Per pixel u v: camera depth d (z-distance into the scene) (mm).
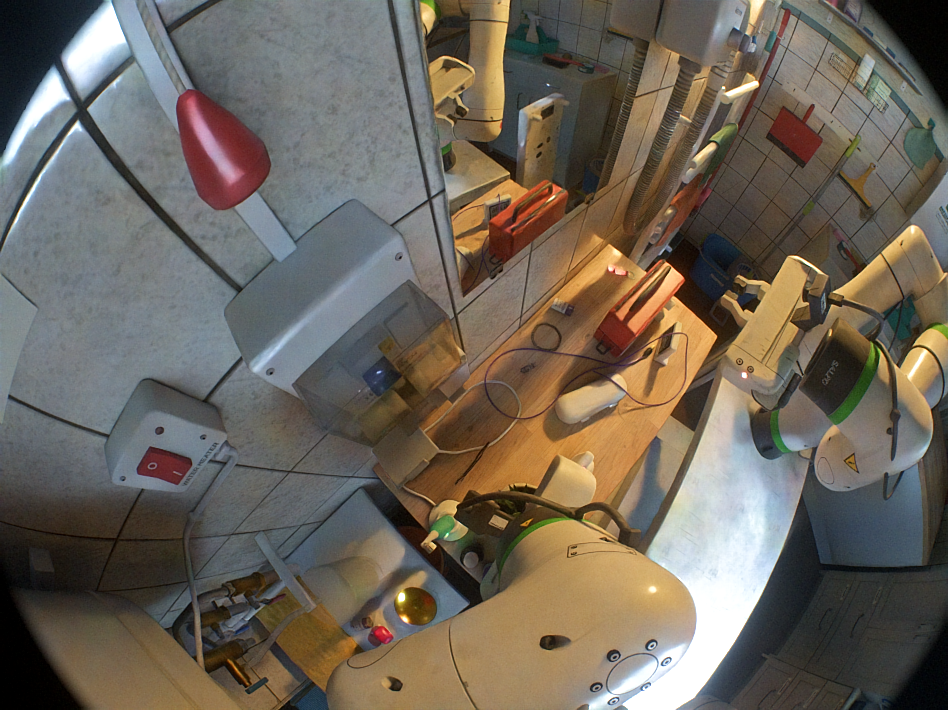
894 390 127
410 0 95
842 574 791
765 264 1422
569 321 709
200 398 184
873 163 435
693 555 566
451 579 1221
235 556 379
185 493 215
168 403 141
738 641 966
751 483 610
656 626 102
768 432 599
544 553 179
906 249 183
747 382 266
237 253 147
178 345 145
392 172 195
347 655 481
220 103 79
